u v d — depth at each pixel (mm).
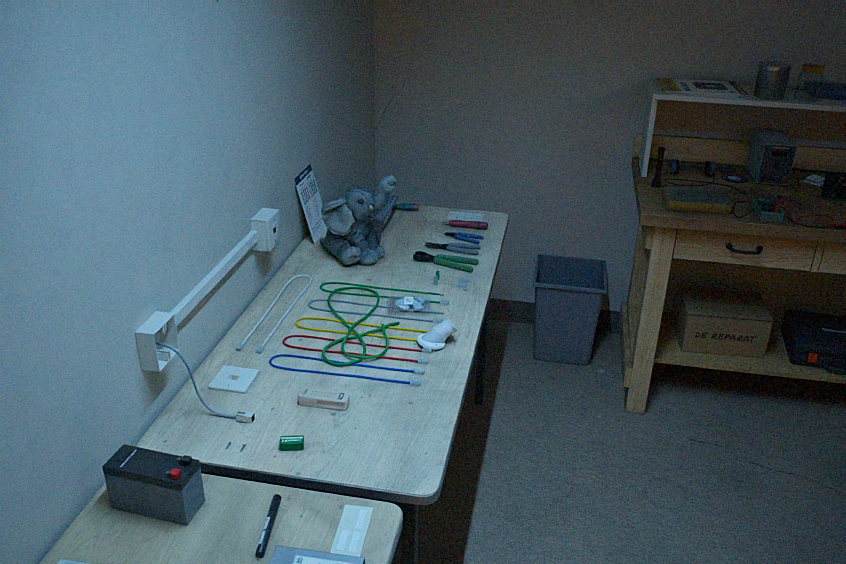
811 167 2880
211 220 1777
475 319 1976
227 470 1470
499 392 2975
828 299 3123
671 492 2488
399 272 2209
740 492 2490
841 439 2736
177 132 1579
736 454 2659
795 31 2714
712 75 2836
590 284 3240
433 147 3170
